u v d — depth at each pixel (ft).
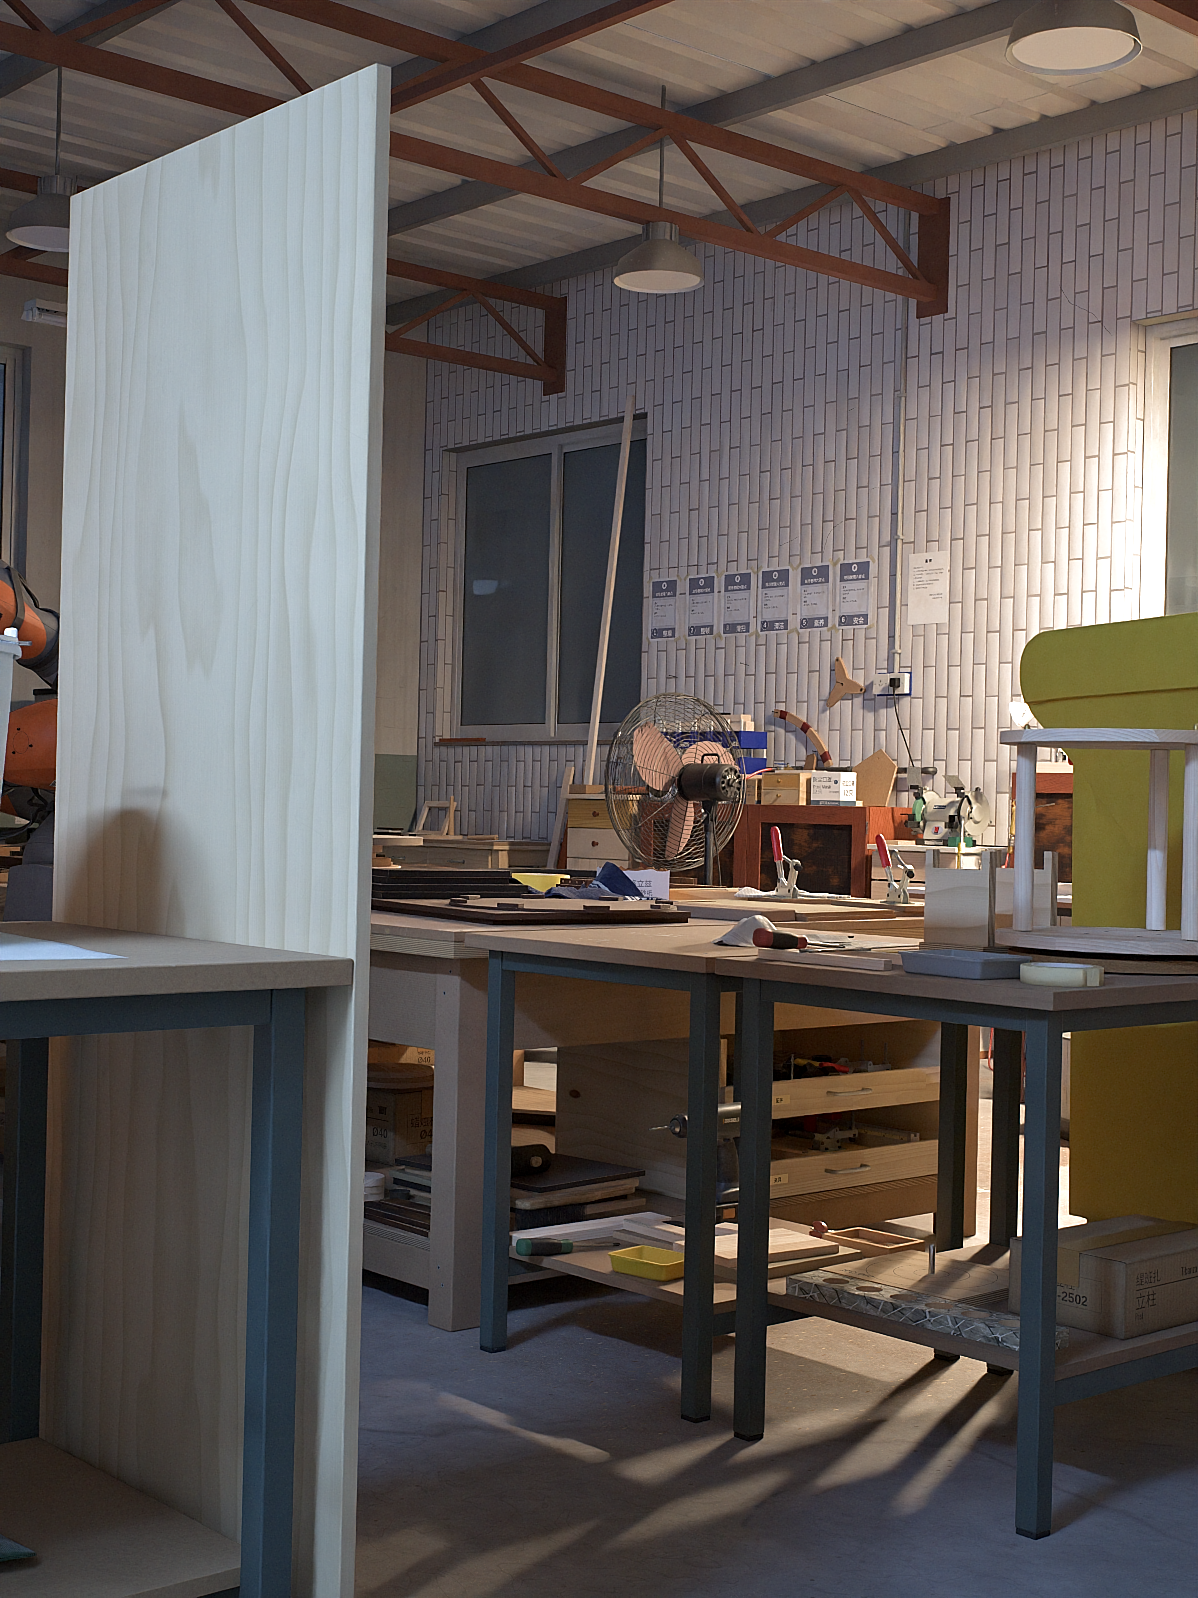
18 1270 7.439
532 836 34.768
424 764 37.085
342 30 22.207
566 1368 11.489
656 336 32.724
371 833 6.291
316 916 6.414
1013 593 27.403
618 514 32.877
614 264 32.278
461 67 20.770
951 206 28.318
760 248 26.165
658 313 32.701
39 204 23.440
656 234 24.983
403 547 37.009
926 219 28.590
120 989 5.745
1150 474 26.236
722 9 22.760
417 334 37.153
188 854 7.000
